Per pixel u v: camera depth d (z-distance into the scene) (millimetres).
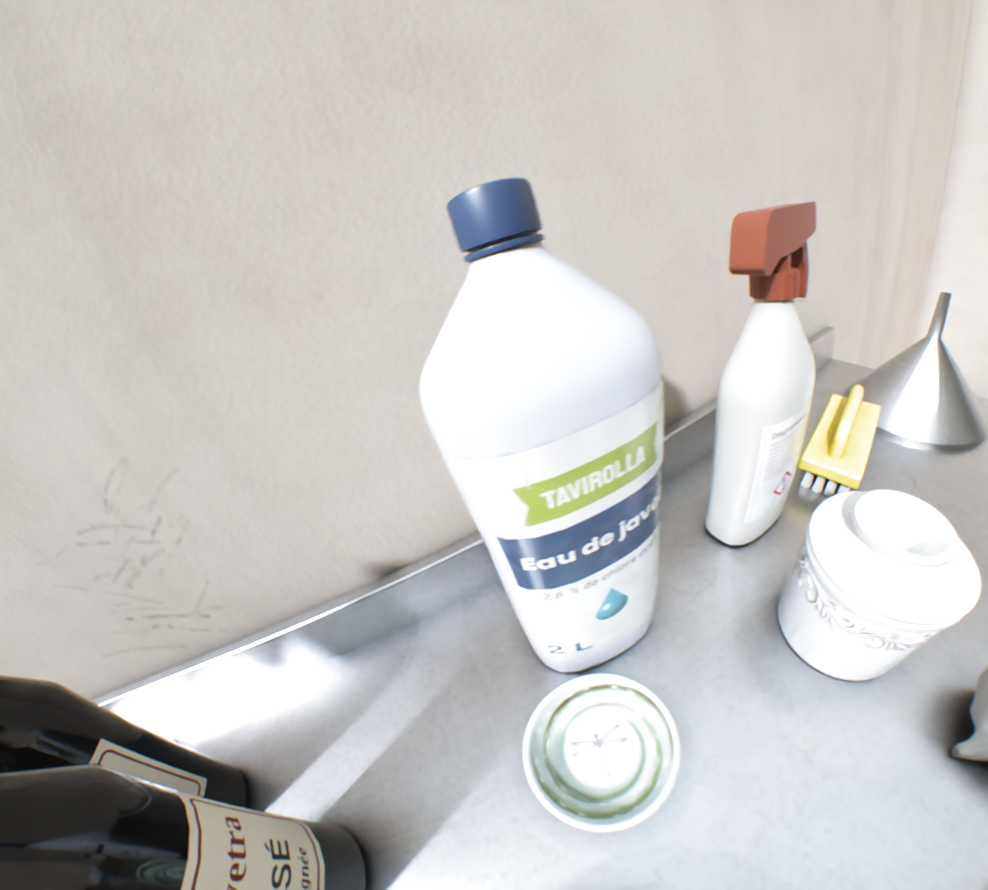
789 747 122
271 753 201
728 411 203
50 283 106
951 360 210
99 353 134
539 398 104
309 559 249
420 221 182
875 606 104
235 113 114
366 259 181
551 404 105
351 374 207
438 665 252
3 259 88
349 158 150
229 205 136
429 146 162
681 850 104
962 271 566
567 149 188
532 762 157
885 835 70
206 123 110
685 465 354
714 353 326
